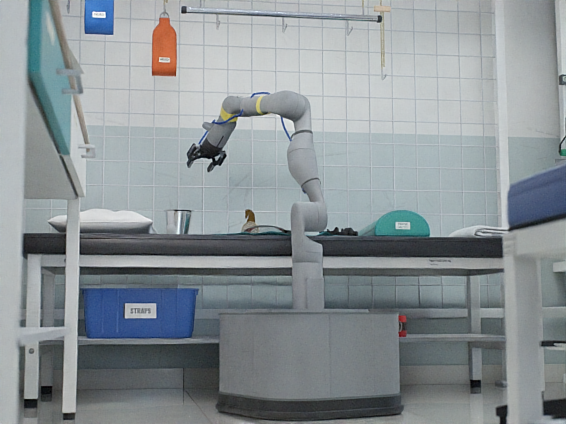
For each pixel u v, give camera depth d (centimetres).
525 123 413.2
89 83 386.4
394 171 394.9
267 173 393.2
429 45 410.6
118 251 301.3
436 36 404.7
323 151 391.3
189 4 396.5
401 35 409.2
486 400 316.0
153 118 388.7
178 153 382.1
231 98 328.2
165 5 394.9
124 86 388.4
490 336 327.0
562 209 127.2
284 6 402.7
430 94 408.1
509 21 417.6
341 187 397.3
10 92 124.8
